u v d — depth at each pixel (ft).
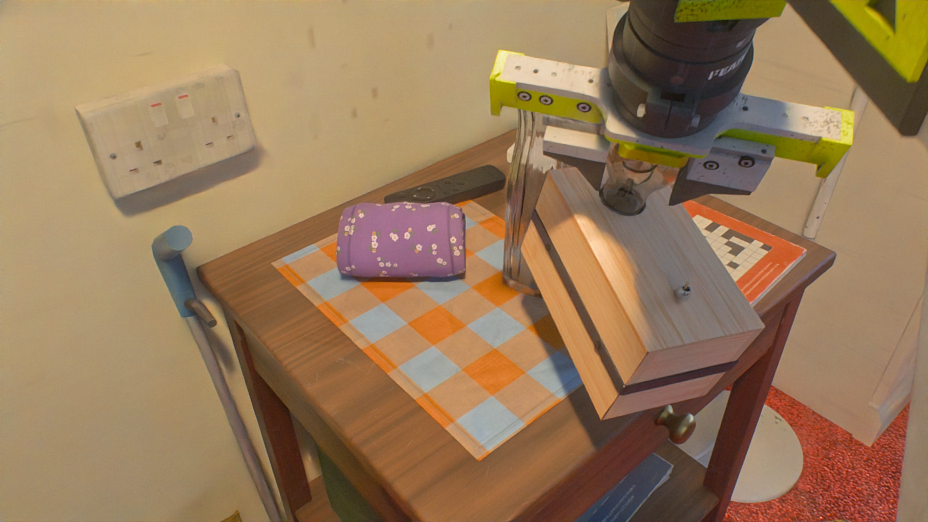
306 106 2.550
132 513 2.886
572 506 2.019
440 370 2.023
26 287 2.185
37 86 1.953
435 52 2.830
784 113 1.178
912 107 0.350
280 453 2.974
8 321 2.196
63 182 2.115
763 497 3.957
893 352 3.901
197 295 2.612
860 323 3.981
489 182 2.740
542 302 2.250
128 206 2.282
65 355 2.374
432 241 2.194
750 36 0.995
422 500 1.692
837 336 4.131
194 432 2.907
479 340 2.118
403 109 2.856
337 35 2.501
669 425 2.130
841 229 3.836
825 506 3.954
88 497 2.704
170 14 2.098
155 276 2.462
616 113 1.196
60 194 2.125
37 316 2.250
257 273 2.409
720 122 1.177
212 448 3.015
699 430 4.293
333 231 2.599
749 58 1.079
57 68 1.965
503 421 1.871
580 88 1.222
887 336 3.887
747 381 2.806
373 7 2.546
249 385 2.758
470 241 2.522
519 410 1.900
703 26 0.913
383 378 2.010
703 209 2.611
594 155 1.309
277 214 2.683
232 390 2.940
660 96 1.081
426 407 1.915
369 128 2.786
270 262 2.457
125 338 2.495
